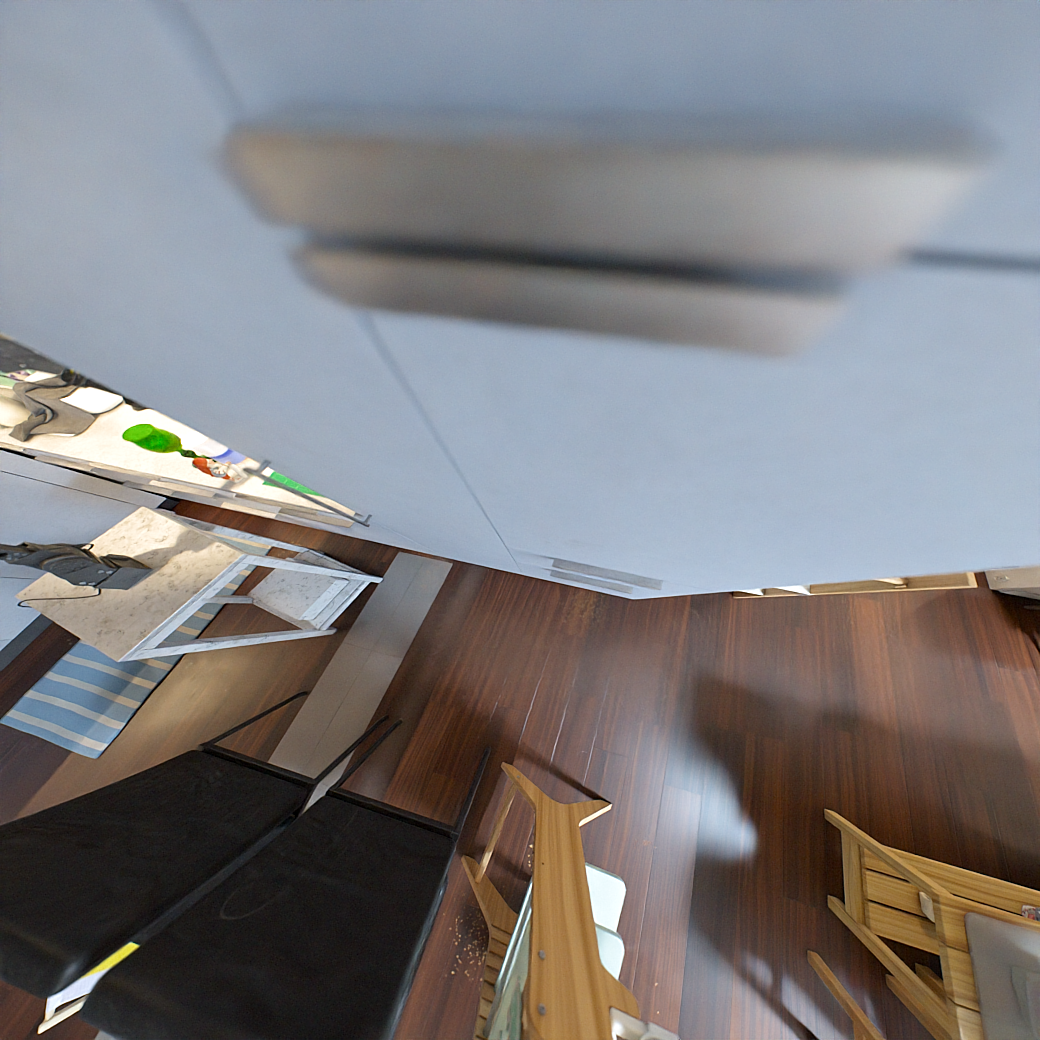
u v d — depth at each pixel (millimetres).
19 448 1022
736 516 307
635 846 1138
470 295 116
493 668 1428
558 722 1323
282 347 210
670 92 77
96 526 1569
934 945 940
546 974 575
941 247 92
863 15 62
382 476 449
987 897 983
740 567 487
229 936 535
